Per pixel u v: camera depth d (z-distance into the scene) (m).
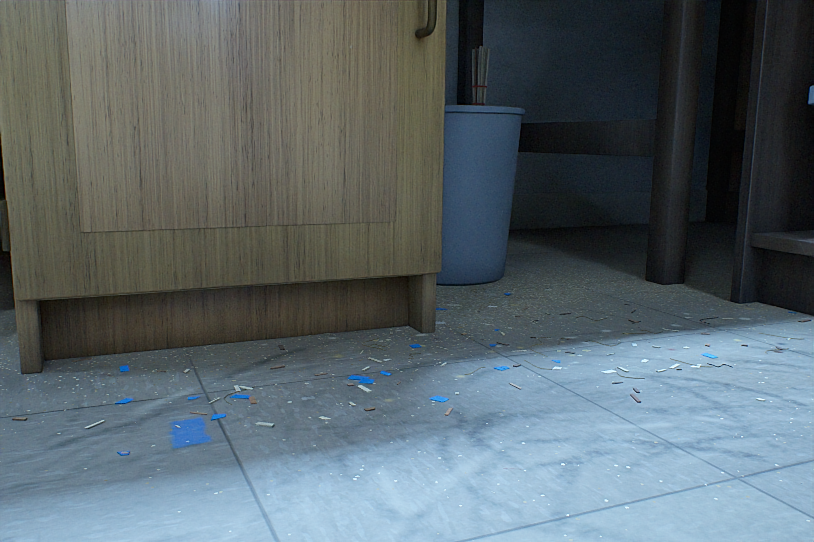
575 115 1.922
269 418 0.595
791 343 0.839
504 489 0.479
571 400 0.645
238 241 0.739
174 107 0.692
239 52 0.707
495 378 0.703
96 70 0.661
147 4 0.668
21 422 0.581
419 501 0.462
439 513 0.447
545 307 1.006
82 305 0.745
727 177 2.105
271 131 0.732
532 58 1.844
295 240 0.762
